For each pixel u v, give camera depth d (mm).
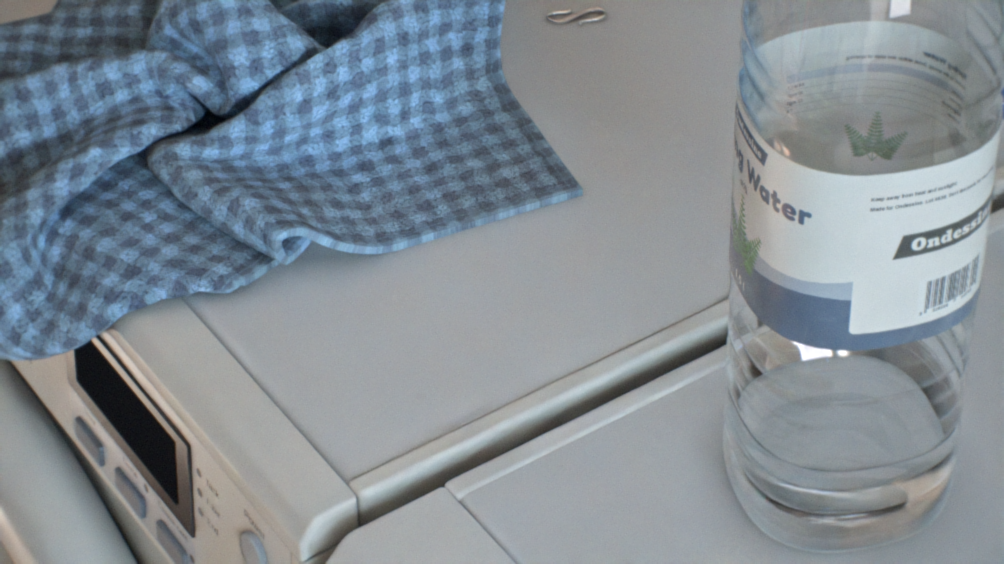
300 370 986
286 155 1079
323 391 976
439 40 1095
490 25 1107
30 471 1156
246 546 969
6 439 1168
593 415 960
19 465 1160
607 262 1032
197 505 1013
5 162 1090
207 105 1083
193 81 1081
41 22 1144
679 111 1112
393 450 949
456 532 915
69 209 1060
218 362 993
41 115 1092
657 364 992
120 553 1142
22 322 1036
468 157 1084
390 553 908
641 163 1084
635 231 1047
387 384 978
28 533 1147
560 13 1174
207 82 1084
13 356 1048
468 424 958
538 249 1040
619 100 1120
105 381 1056
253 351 996
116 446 1077
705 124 1104
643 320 1003
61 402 1127
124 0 1146
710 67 1138
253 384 982
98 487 1165
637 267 1029
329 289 1024
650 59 1144
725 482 931
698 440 949
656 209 1058
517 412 962
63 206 1051
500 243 1044
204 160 1065
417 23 1083
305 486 937
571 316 1006
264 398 976
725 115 1109
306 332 1004
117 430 1064
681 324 999
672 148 1091
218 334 1007
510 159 1082
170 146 1060
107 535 1145
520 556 905
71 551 1139
